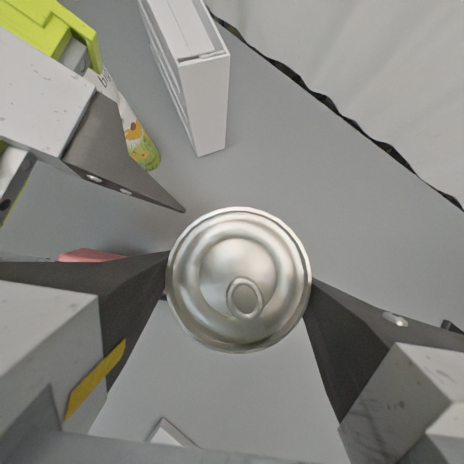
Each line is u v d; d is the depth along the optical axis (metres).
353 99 0.380
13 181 0.067
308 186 0.371
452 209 0.405
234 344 0.079
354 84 0.366
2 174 0.064
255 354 0.298
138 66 0.378
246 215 0.081
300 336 0.312
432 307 0.353
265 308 0.080
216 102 0.239
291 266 0.080
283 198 0.359
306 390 0.297
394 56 0.294
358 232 0.365
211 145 0.329
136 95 0.364
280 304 0.080
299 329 0.314
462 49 0.250
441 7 0.233
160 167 0.341
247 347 0.077
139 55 0.383
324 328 0.063
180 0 0.218
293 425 0.285
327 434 0.288
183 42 0.209
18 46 0.057
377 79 0.329
